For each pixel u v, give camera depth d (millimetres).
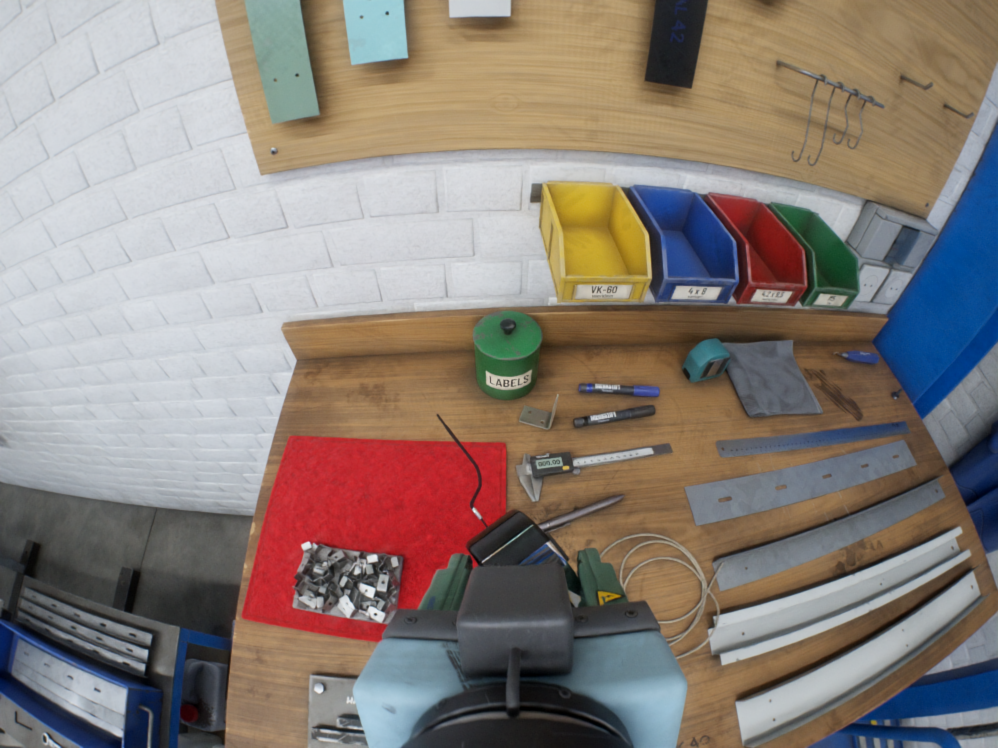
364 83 360
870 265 524
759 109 384
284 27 278
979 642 510
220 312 610
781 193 495
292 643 391
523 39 337
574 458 559
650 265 418
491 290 632
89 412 802
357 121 395
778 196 497
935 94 295
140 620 580
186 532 1299
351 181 469
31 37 177
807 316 664
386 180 474
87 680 455
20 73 205
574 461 556
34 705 342
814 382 653
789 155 429
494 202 512
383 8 282
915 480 502
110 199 404
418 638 118
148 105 325
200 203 454
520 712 75
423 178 477
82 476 1133
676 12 287
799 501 502
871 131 375
